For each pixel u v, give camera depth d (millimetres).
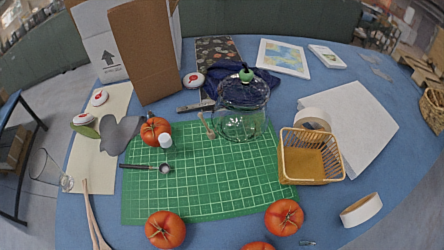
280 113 553
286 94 612
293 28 1932
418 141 481
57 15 1038
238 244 315
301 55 798
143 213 344
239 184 403
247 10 1687
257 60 739
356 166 392
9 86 1255
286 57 769
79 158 415
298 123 443
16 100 658
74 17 360
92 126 494
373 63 906
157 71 500
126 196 365
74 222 293
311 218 346
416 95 748
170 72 531
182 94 596
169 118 528
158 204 362
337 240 300
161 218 294
